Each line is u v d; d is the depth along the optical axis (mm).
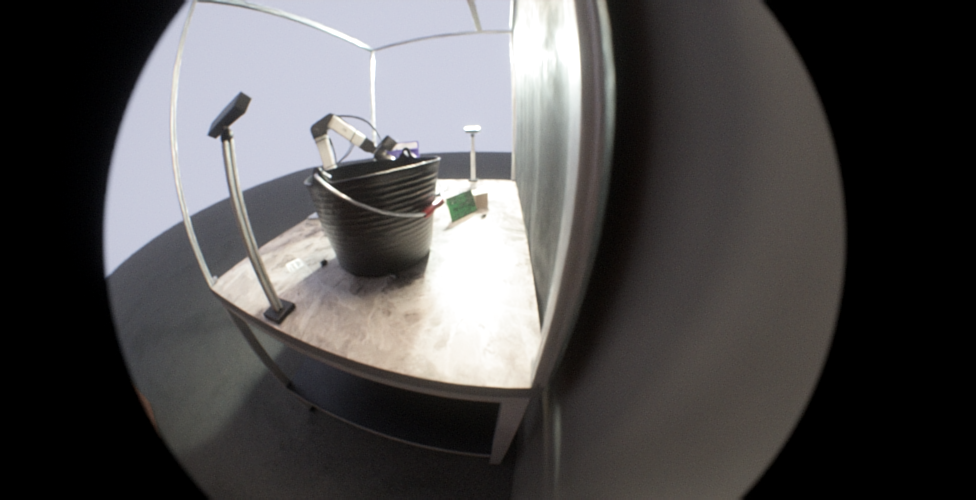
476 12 766
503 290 434
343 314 360
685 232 96
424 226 497
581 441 173
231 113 157
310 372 675
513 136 1252
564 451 207
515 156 1302
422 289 438
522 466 431
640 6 80
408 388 304
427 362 285
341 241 414
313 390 603
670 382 83
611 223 213
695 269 85
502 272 490
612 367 165
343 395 619
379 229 411
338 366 319
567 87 214
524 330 338
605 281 219
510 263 522
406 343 314
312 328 317
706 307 71
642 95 126
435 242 627
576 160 134
